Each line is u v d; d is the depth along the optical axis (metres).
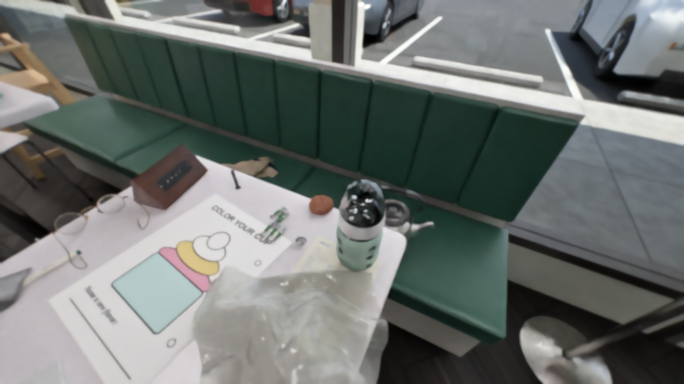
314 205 0.499
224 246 0.438
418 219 0.923
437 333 0.893
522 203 0.838
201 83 1.178
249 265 0.413
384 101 0.855
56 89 1.592
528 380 0.961
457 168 0.870
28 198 1.546
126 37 1.230
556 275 1.116
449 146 0.842
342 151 1.037
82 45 1.414
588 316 1.141
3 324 0.340
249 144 1.243
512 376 0.968
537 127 0.709
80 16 1.318
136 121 1.366
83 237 0.443
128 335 0.334
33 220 1.073
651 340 1.077
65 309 0.355
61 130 1.271
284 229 0.462
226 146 1.221
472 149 0.816
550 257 1.072
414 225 0.752
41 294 0.370
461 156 0.842
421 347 1.030
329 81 0.901
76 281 0.386
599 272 1.010
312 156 1.121
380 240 0.369
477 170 0.843
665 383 0.968
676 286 0.929
